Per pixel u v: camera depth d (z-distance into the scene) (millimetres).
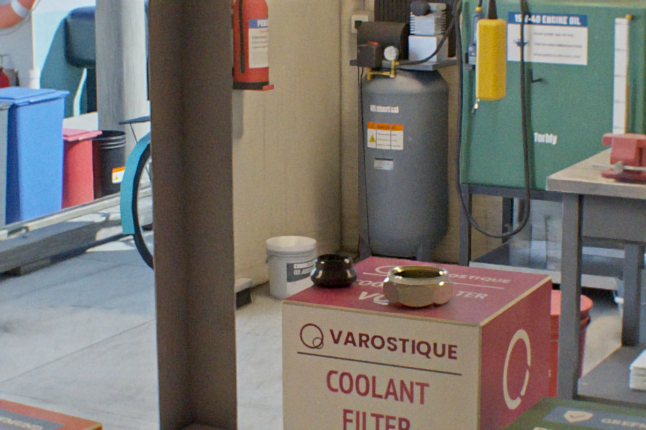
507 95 6441
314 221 7378
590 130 6296
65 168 8518
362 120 6933
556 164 6391
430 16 6810
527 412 730
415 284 760
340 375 771
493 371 754
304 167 7247
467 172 6588
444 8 6872
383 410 764
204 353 1040
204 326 1037
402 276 784
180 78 1008
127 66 9196
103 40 9184
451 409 747
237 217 6763
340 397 773
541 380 823
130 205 6764
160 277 1008
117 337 6180
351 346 765
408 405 757
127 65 9195
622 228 4512
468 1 6450
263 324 6359
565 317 4646
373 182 6930
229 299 1023
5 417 726
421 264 850
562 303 4643
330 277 798
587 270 6654
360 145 6984
